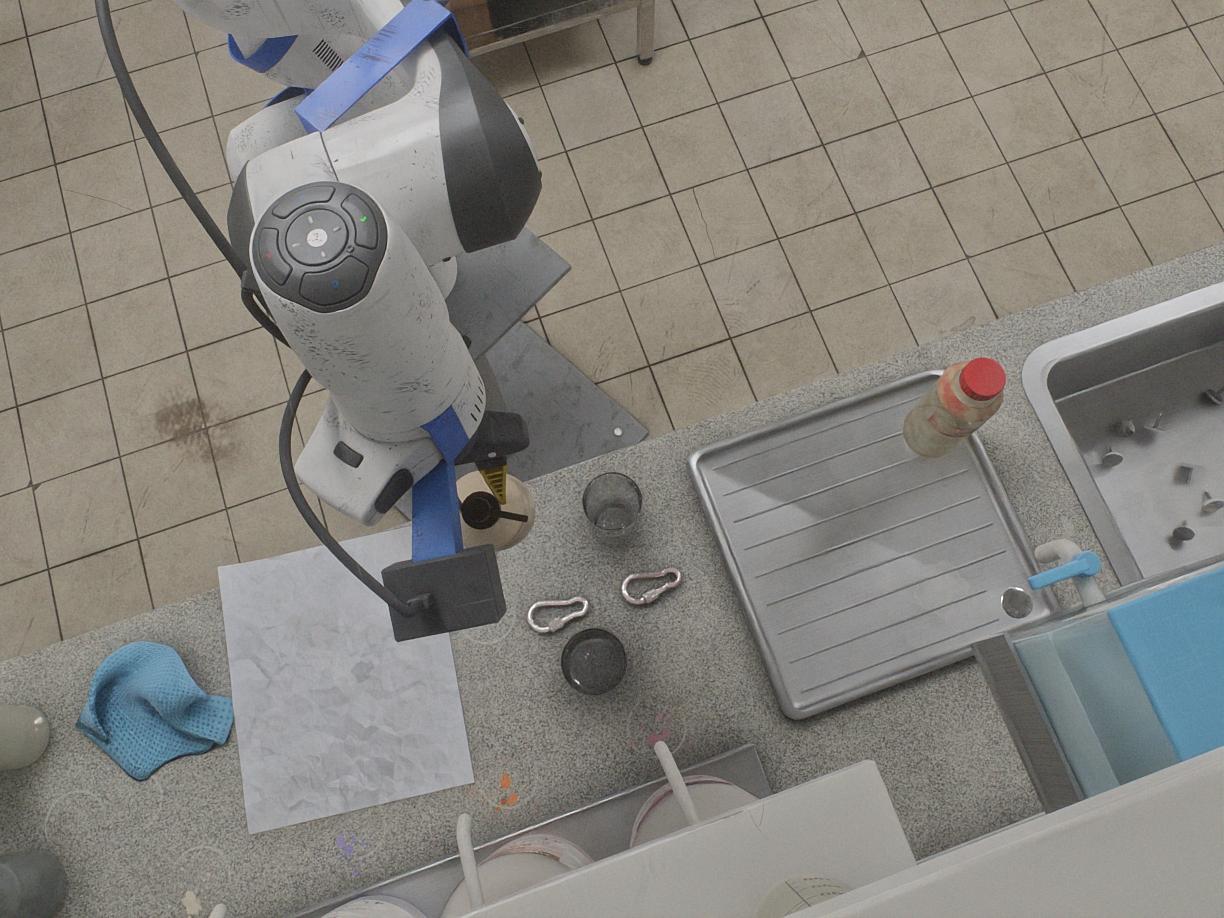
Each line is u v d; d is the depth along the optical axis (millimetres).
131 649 1173
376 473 586
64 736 1175
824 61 2474
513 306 1387
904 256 2322
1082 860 269
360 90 568
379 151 542
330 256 474
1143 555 1471
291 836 1140
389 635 1201
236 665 1193
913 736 1160
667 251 2335
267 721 1175
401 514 2168
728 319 2285
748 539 1220
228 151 1041
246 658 1195
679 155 2406
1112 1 2511
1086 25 2492
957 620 1189
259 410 2240
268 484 2192
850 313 2284
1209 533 1479
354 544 1234
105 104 2472
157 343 2290
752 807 576
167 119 2457
